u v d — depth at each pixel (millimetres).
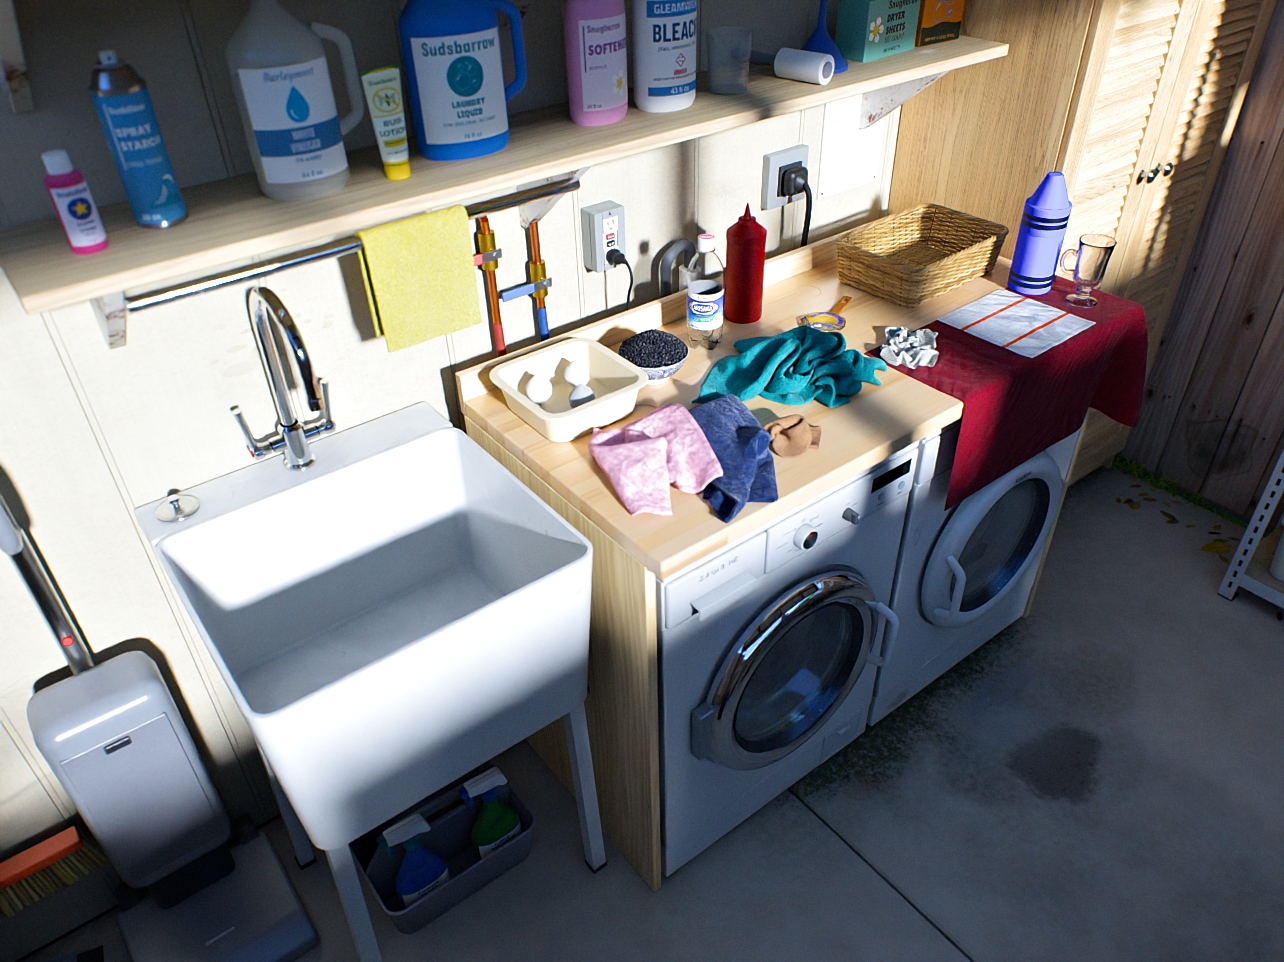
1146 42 1985
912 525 1876
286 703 1623
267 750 1254
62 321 1374
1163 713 2269
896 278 1958
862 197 2340
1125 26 1907
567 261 1879
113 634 1654
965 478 1819
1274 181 2409
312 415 1693
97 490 1520
